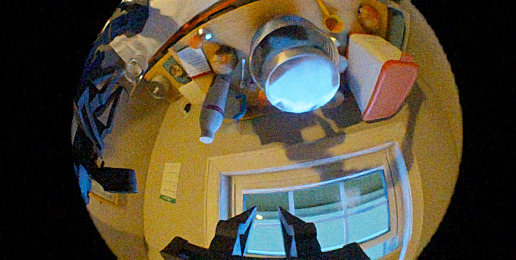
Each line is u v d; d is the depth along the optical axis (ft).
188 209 1.648
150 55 1.086
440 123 0.821
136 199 1.806
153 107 2.957
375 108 1.058
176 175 2.051
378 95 0.876
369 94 0.997
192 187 1.833
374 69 0.784
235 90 1.783
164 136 2.837
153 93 2.569
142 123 2.526
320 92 0.631
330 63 0.470
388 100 0.931
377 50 0.684
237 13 0.858
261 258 0.199
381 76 0.705
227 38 1.095
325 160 1.488
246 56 1.325
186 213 1.619
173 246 0.166
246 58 1.349
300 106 0.730
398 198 1.001
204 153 2.097
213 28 0.961
